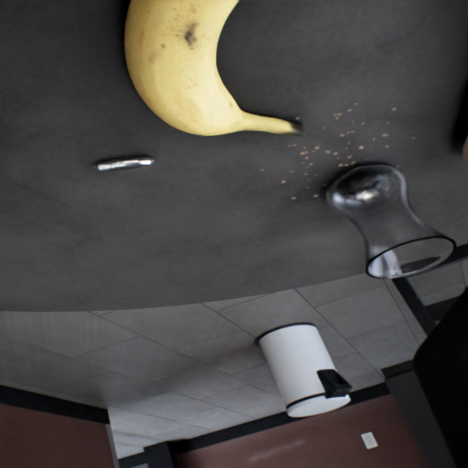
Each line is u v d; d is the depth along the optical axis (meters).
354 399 4.157
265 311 2.478
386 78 0.356
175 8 0.241
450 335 0.081
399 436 3.937
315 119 0.375
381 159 0.432
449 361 0.079
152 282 0.522
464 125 0.418
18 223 0.401
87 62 0.295
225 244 0.491
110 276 0.495
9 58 0.282
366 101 0.371
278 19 0.298
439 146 0.434
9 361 2.339
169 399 3.324
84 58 0.293
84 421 2.967
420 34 0.330
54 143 0.341
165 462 4.171
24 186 0.368
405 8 0.310
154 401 3.293
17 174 0.357
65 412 2.855
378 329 3.048
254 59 0.319
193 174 0.397
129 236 0.447
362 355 3.418
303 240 0.516
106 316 2.171
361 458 3.935
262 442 4.196
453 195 0.506
